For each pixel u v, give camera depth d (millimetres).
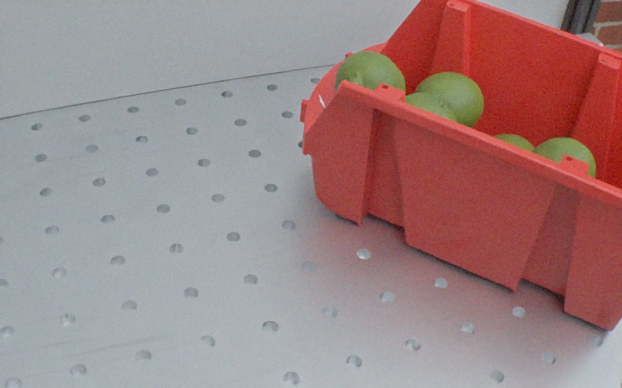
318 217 690
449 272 656
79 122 757
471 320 619
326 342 591
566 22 948
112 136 746
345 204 675
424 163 595
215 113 787
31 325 572
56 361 551
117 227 658
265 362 572
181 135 756
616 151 705
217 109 792
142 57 769
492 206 589
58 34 712
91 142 736
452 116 631
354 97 576
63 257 626
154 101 793
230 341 583
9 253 623
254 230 671
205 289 618
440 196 610
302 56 846
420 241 659
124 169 712
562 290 638
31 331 568
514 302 637
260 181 718
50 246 634
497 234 607
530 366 589
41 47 715
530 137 743
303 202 703
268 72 845
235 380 558
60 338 567
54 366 547
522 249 604
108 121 762
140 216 670
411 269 655
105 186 693
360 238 676
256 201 698
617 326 626
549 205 583
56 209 666
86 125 755
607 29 1529
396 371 577
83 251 634
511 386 574
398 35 750
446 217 623
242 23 787
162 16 745
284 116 804
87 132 747
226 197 698
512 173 557
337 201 677
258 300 615
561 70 689
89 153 724
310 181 724
